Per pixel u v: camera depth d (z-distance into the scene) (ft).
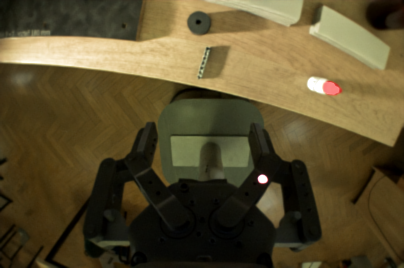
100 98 3.396
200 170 2.061
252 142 0.503
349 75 0.906
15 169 4.361
